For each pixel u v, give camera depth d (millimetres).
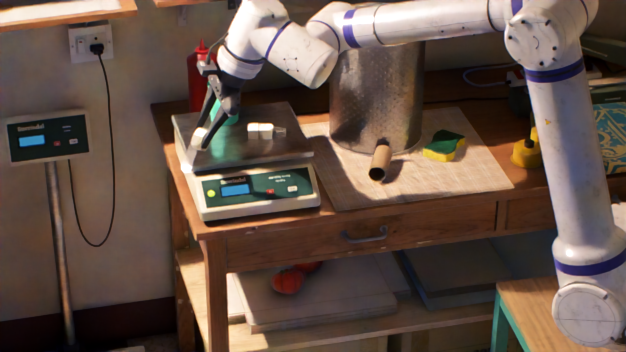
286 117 3680
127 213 4203
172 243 4194
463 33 3154
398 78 3631
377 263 4073
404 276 4081
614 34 4222
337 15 3300
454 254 4076
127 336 4455
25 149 3875
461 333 4034
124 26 3862
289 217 3539
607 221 3092
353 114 3700
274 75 4052
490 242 4209
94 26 3792
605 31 4209
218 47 3962
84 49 3818
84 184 4115
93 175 4105
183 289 4273
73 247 4227
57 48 3853
